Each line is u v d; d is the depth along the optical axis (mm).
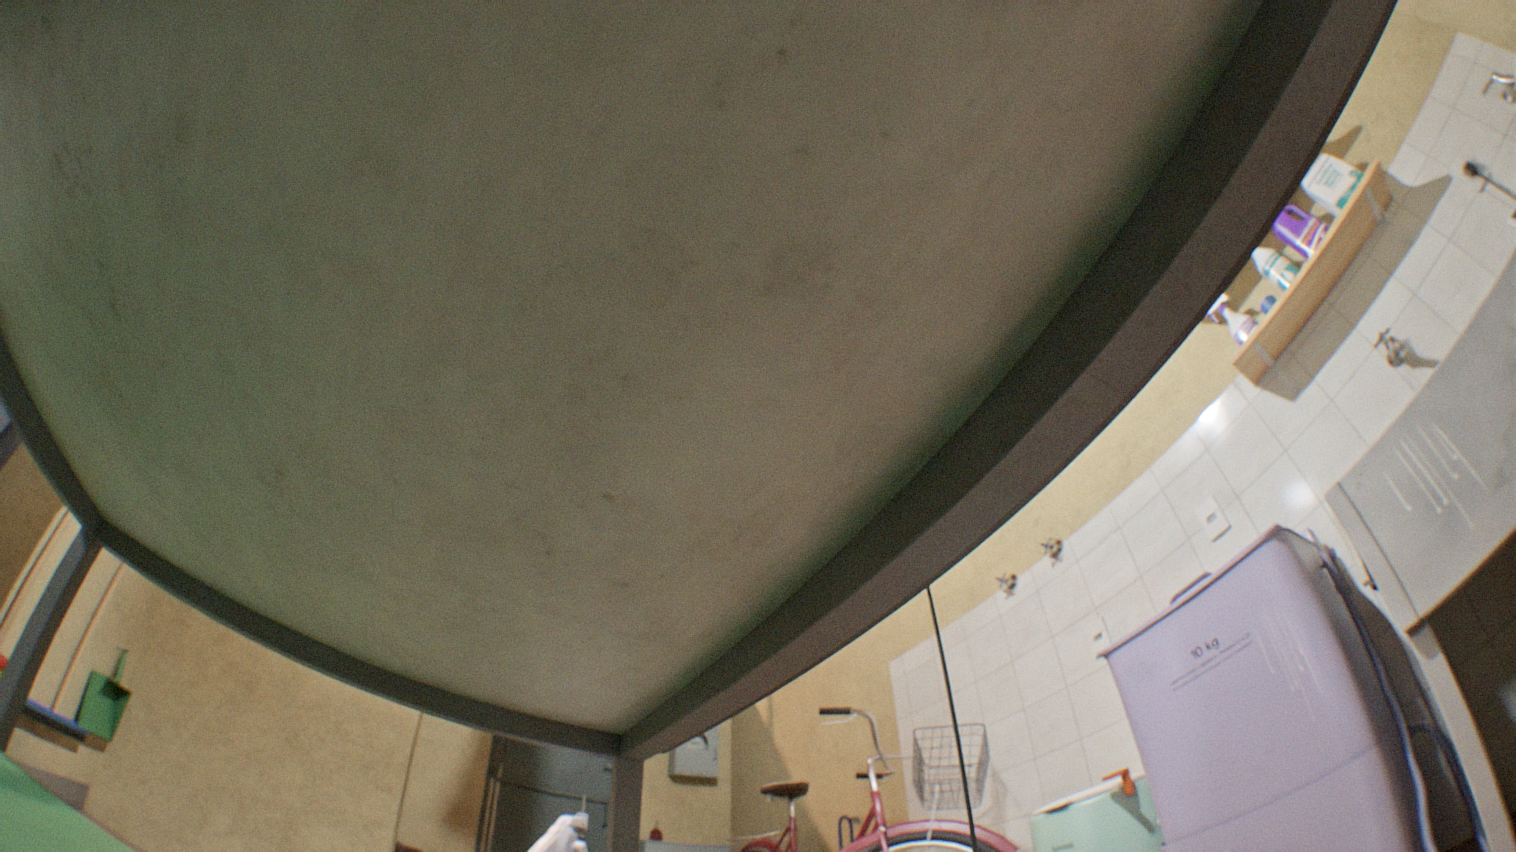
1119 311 262
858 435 374
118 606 840
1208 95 218
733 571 481
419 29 205
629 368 337
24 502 483
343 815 1027
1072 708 1381
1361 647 537
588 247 286
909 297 307
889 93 237
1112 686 1289
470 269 291
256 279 284
